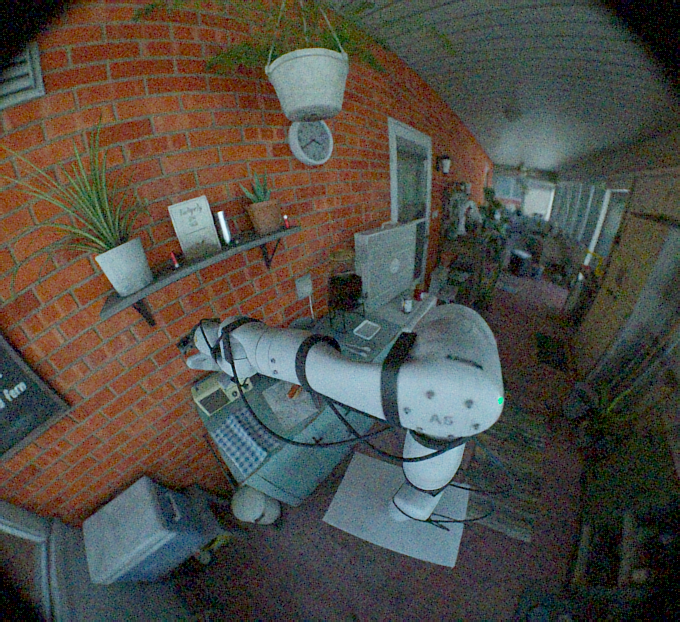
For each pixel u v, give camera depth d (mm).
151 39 196
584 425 854
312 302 1208
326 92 339
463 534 800
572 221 3196
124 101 262
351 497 591
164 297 609
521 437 1189
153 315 594
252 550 837
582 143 1450
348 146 959
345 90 768
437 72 1016
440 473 223
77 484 395
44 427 300
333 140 873
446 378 122
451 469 222
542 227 5401
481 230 2970
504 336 2134
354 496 593
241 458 633
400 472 642
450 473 225
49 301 308
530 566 506
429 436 232
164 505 573
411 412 145
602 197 1793
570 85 562
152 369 636
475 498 954
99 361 469
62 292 336
